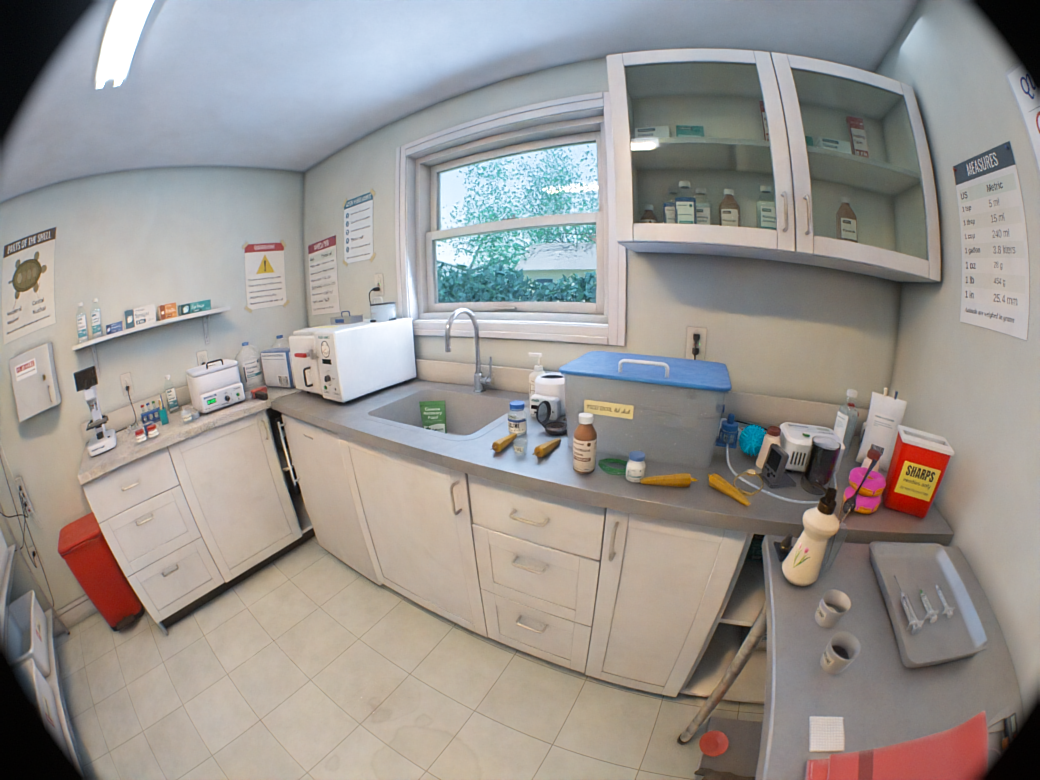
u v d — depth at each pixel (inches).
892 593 13.73
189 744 16.58
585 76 41.54
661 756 29.07
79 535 24.31
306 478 60.69
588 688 41.59
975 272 14.10
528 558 38.62
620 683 38.41
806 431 31.62
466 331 62.71
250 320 70.93
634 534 31.73
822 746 7.05
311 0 17.98
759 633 22.42
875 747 5.26
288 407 54.09
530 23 31.09
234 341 67.67
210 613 43.40
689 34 29.53
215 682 30.11
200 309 54.69
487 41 35.01
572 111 44.33
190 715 21.59
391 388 64.24
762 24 22.41
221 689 29.46
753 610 31.80
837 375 38.41
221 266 60.72
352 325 58.91
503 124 49.16
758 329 42.50
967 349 16.89
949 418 19.90
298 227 77.96
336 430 47.52
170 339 51.87
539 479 33.38
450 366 65.46
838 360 37.90
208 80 22.99
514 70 43.77
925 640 8.97
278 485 61.93
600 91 41.58
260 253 69.64
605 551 33.50
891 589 14.08
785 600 16.88
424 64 39.19
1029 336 7.41
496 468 35.41
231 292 64.70
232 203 58.75
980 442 14.23
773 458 29.53
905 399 29.89
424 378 69.25
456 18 28.81
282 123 45.68
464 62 40.21
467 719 36.45
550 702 39.58
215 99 28.40
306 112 44.88
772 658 13.36
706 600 29.82
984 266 12.46
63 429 26.70
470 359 64.77
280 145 54.56
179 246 49.31
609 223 47.32
